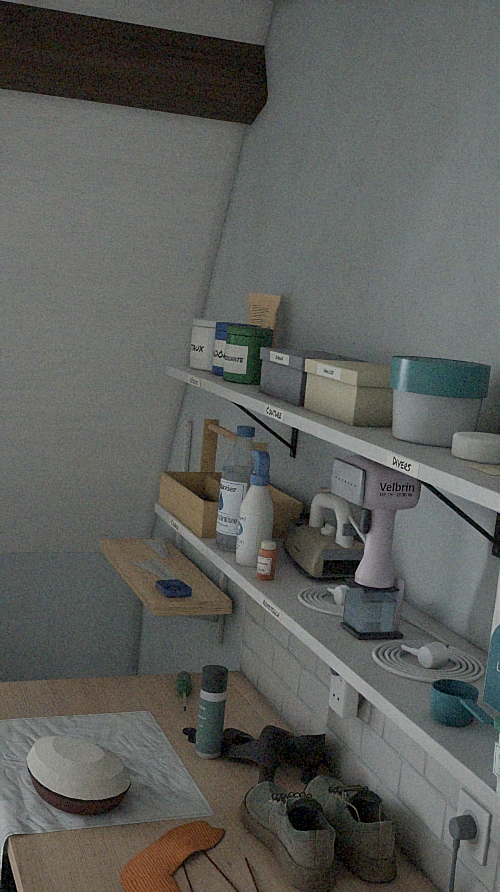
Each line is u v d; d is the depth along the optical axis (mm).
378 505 1566
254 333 2099
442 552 1744
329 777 1954
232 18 2516
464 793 1649
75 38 2395
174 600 2576
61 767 1841
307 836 1677
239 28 2534
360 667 1503
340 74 2165
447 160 1765
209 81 2492
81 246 2747
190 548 3001
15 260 2719
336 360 1803
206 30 2515
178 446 3137
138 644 3473
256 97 2536
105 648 3436
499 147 1624
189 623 2989
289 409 1760
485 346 1644
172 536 3167
